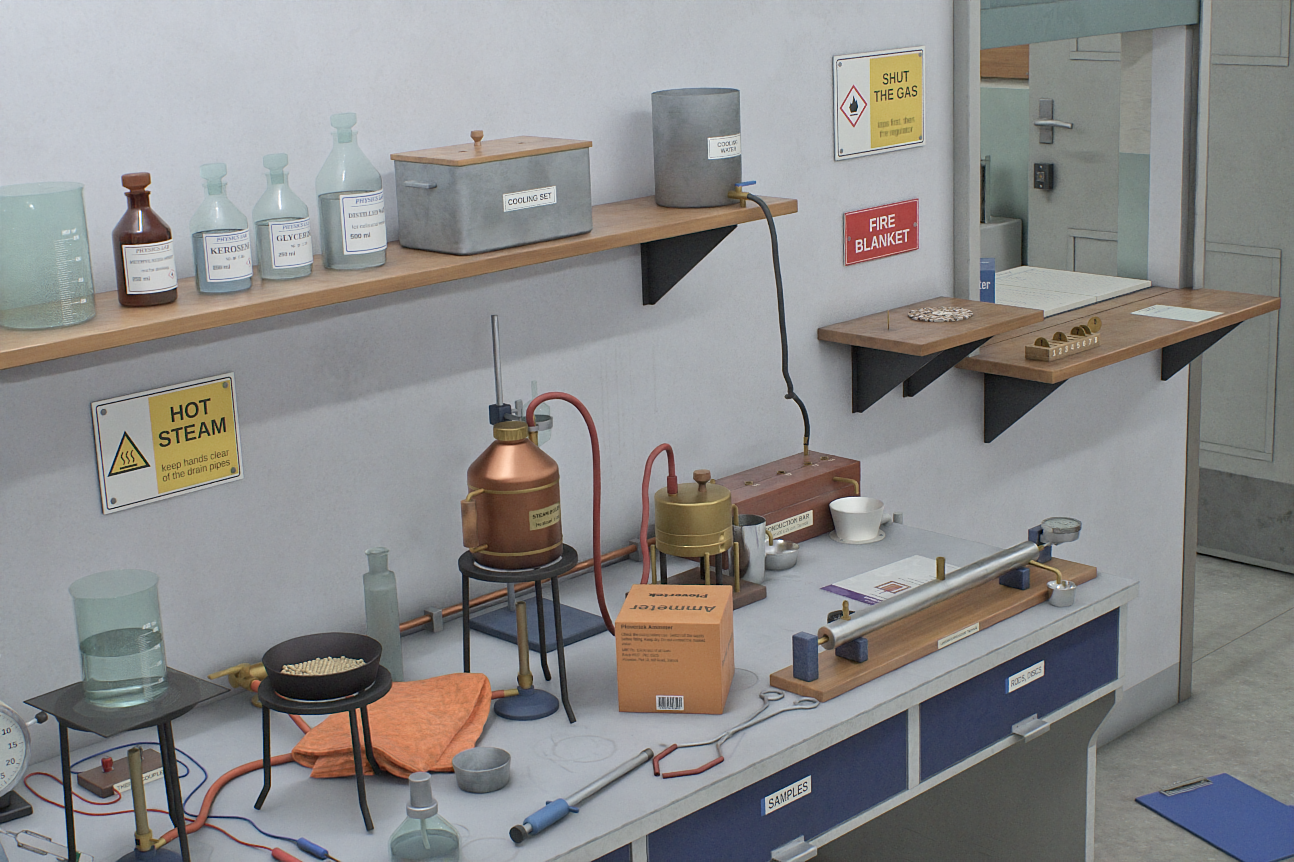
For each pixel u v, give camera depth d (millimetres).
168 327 2167
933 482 3586
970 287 3514
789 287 3223
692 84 2994
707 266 3079
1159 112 4039
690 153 2797
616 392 2980
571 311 2889
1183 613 4308
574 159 2592
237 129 2444
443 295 2716
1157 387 4091
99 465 2375
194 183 2413
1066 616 2720
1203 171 4021
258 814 2205
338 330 2600
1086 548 3991
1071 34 3634
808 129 3197
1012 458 3754
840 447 3381
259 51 2449
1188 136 4027
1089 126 5300
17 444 2299
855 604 2795
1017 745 3042
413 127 2635
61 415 2334
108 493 2389
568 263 2871
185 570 2489
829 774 2425
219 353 2475
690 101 2779
